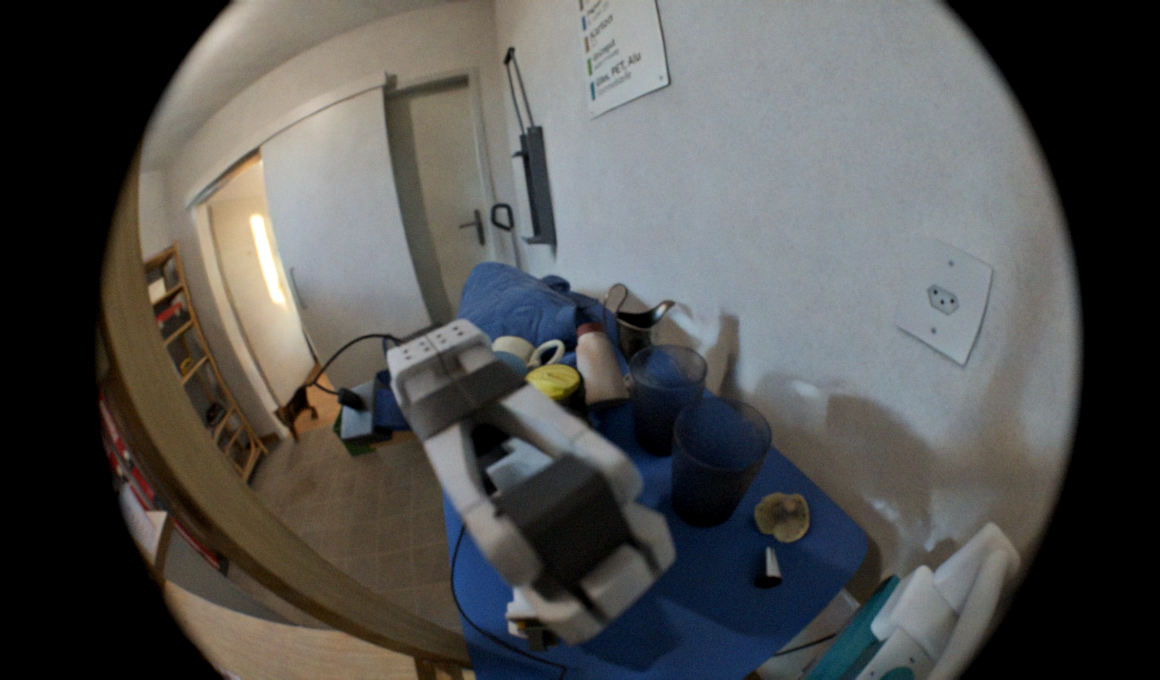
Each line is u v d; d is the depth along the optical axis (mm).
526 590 75
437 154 1468
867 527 225
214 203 906
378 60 929
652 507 275
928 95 64
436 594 839
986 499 70
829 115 172
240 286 1414
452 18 960
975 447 98
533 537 67
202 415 892
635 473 90
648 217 540
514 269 639
